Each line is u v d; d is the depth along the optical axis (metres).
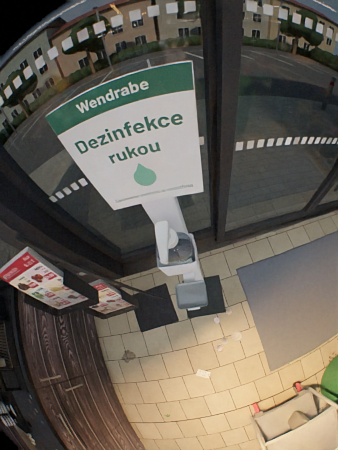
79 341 0.873
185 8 0.134
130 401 0.971
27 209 0.452
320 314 1.226
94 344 1.022
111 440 0.497
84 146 0.145
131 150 0.174
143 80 0.101
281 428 0.702
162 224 0.289
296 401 0.794
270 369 1.083
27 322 0.494
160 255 0.269
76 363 0.731
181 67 0.098
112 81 0.091
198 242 1.496
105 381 0.904
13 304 0.427
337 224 1.544
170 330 1.234
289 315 1.244
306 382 1.009
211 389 1.045
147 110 0.133
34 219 0.498
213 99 0.460
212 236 1.510
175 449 0.762
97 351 1.015
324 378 0.954
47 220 0.594
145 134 0.160
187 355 1.158
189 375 1.094
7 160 0.268
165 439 0.815
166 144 0.180
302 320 1.221
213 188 0.927
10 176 0.319
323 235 1.500
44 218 0.572
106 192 0.227
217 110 0.470
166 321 1.253
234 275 1.388
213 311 1.276
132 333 1.217
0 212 0.311
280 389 1.010
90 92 0.092
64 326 0.792
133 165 0.197
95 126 0.129
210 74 0.368
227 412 0.953
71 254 0.792
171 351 1.170
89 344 0.964
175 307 1.302
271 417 0.759
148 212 0.307
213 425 0.899
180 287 0.568
